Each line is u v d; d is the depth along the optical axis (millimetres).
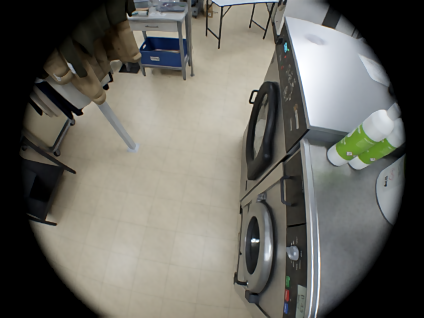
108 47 957
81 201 1698
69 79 680
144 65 2369
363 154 504
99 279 1395
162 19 1728
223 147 2067
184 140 2083
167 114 2243
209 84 2525
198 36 3112
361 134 429
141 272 1458
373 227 474
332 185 533
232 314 1344
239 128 2201
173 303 1363
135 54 1002
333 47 814
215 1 2316
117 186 1795
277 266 682
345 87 666
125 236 1585
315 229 471
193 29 3230
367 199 516
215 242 1610
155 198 1763
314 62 726
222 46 2990
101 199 1723
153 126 2151
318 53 766
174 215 1700
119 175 1849
